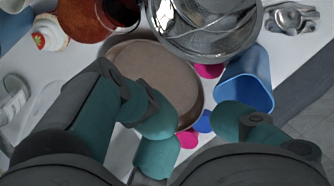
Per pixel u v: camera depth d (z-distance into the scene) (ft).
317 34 1.352
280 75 1.527
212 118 0.675
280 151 0.209
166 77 1.715
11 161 0.247
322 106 4.739
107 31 1.459
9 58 2.035
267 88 1.220
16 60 2.023
